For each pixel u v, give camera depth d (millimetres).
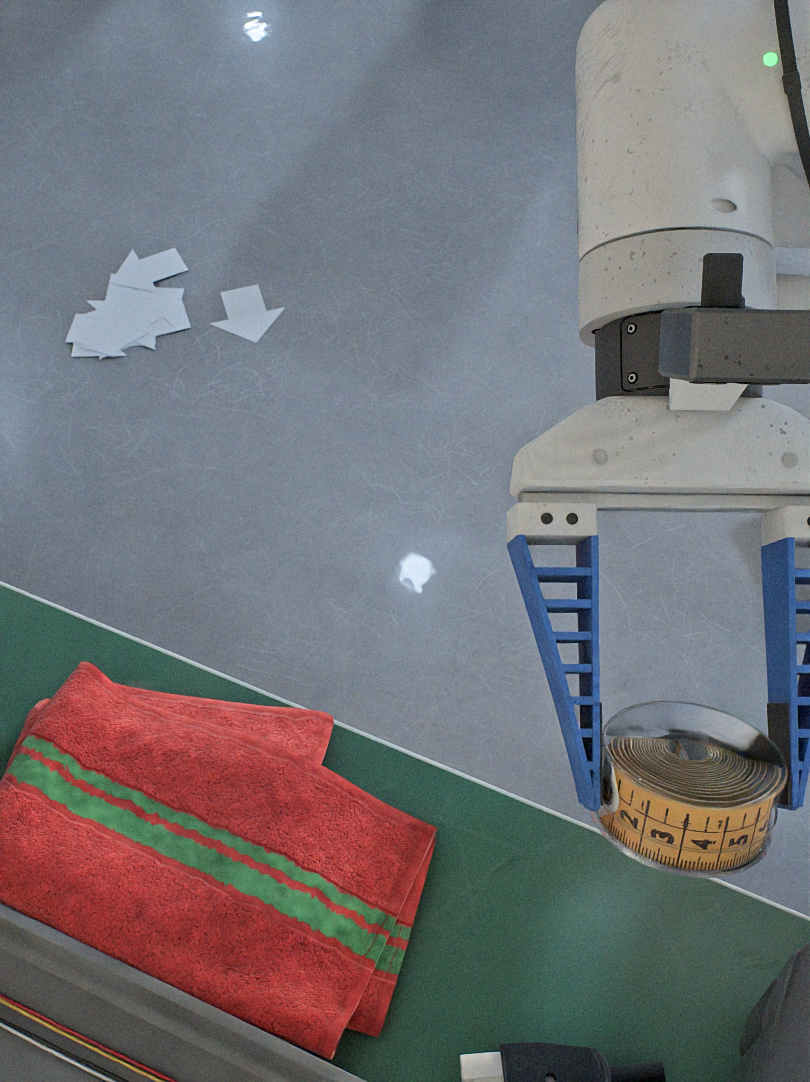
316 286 2375
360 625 1967
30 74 2743
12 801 745
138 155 2590
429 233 2449
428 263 2404
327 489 2113
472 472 2128
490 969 731
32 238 2459
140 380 2253
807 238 578
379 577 2015
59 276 2400
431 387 2233
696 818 459
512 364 2260
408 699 1894
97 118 2657
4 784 754
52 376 2261
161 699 821
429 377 2246
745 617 1964
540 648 500
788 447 489
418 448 2158
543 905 751
